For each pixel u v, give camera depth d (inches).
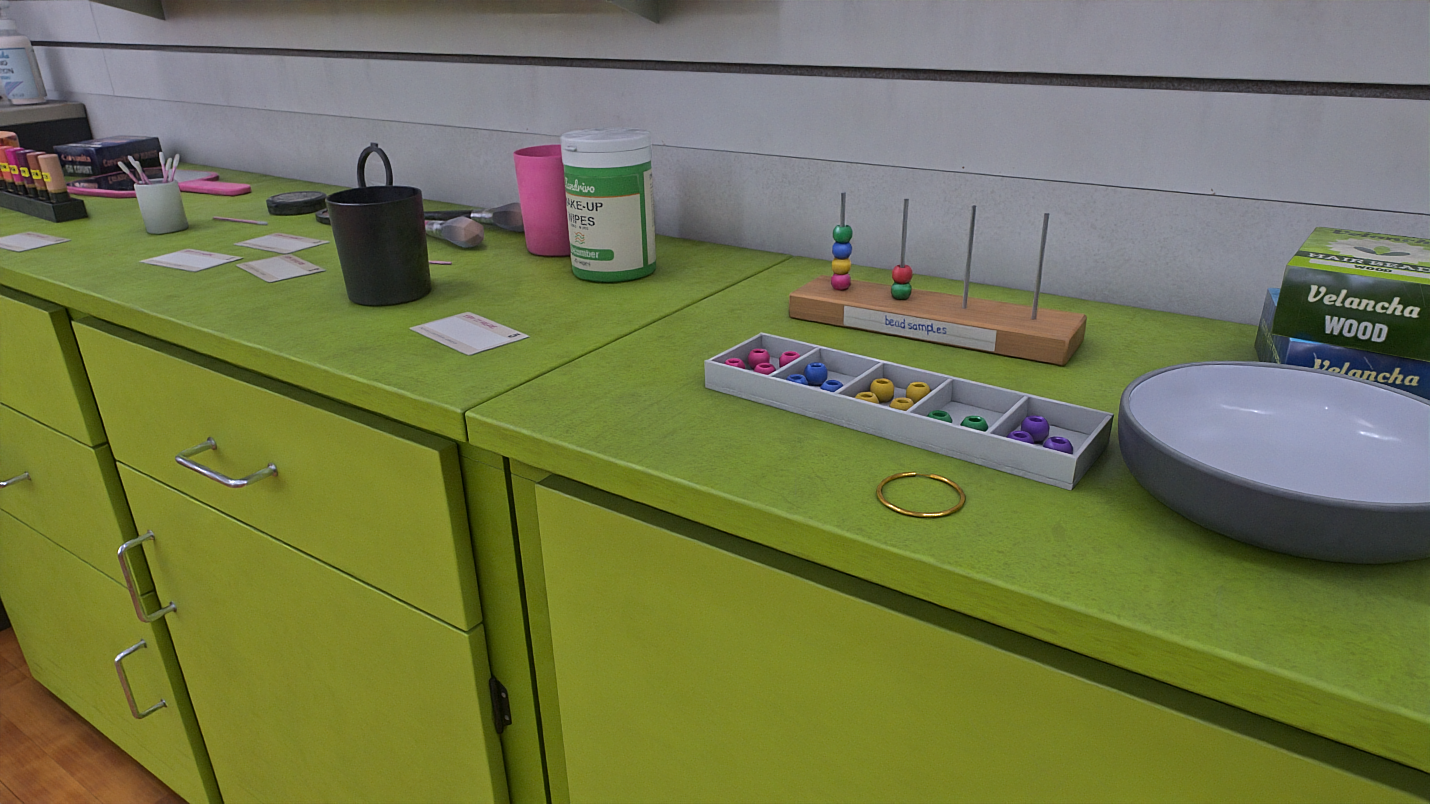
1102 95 29.05
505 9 41.24
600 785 27.55
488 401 24.66
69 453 42.88
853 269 35.14
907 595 19.72
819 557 19.06
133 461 38.93
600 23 38.67
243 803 46.47
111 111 63.80
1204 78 27.82
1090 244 30.82
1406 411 19.87
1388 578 16.72
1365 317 21.68
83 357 38.04
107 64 61.92
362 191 33.15
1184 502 17.69
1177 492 17.74
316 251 39.15
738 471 20.86
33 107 63.11
